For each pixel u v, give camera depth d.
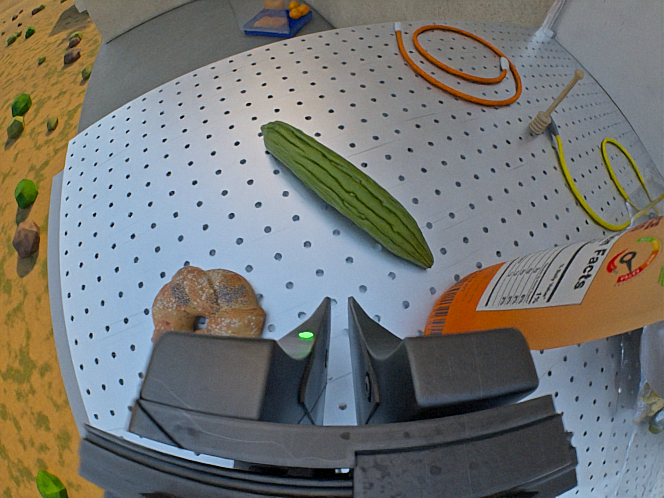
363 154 0.257
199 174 0.250
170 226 0.233
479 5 0.553
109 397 0.182
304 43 0.317
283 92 0.284
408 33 0.333
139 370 0.192
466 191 0.246
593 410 0.174
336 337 0.206
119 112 0.285
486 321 0.130
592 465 0.151
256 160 0.254
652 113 0.250
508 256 0.227
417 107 0.279
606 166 0.270
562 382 0.188
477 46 0.334
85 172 0.256
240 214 0.237
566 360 0.194
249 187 0.245
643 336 0.161
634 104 0.287
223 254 0.225
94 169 0.256
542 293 0.097
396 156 0.257
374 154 0.257
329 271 0.222
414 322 0.209
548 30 0.379
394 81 0.292
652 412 0.129
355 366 0.107
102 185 0.249
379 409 0.057
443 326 0.177
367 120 0.271
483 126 0.274
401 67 0.302
